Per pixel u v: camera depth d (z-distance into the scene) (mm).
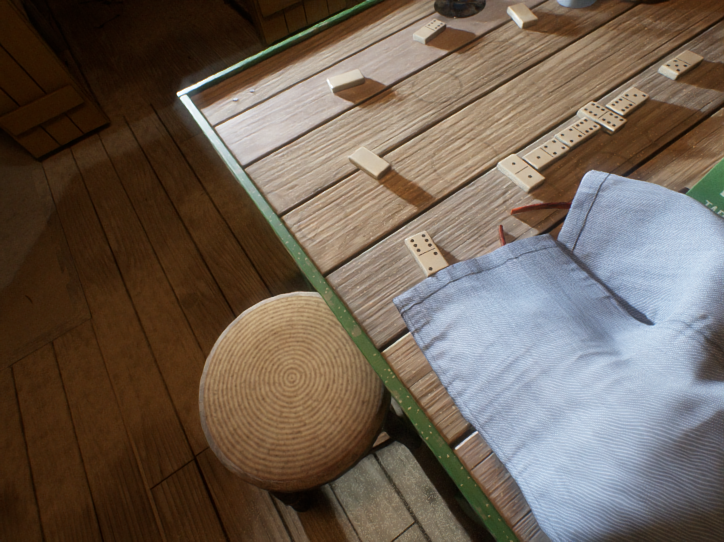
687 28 531
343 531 910
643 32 538
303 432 594
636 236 353
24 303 1338
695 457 210
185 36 2074
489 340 319
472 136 478
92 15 2309
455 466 299
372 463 972
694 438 215
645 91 482
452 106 508
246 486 979
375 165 459
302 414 608
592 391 253
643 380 249
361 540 900
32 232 1493
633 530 208
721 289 277
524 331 308
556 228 401
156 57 2004
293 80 574
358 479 958
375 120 512
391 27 613
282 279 1265
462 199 432
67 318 1286
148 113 1779
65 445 1081
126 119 1780
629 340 297
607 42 536
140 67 1975
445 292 368
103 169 1626
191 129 1690
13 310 1329
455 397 318
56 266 1401
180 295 1279
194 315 1237
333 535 908
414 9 631
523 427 276
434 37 585
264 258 1314
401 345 359
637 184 362
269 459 581
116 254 1394
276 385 635
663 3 564
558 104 488
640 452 218
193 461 1023
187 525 951
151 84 1890
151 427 1078
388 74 555
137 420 1092
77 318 1280
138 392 1132
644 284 340
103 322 1262
